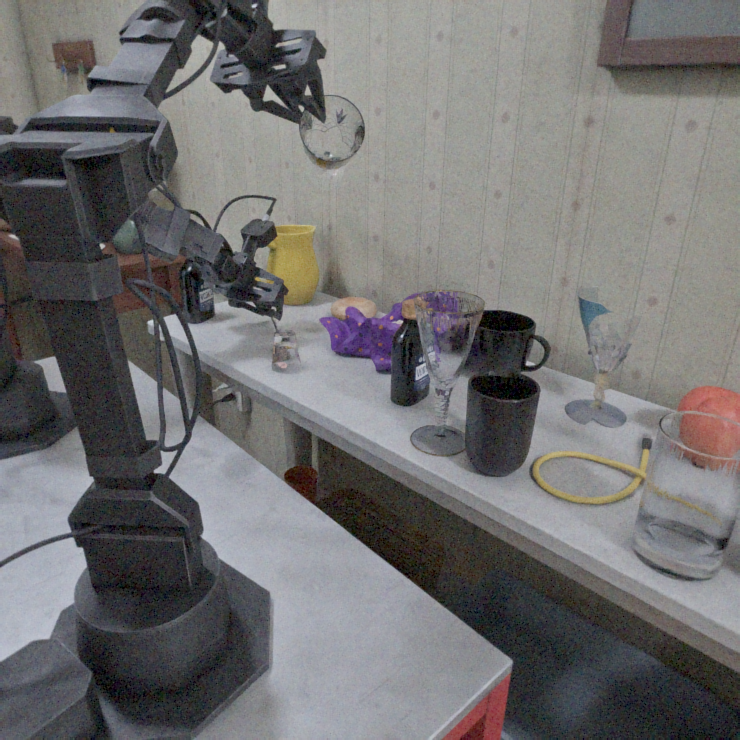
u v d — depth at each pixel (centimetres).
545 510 61.7
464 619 102.3
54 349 41.0
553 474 67.6
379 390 85.9
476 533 118.5
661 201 76.7
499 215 93.7
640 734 88.6
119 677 49.8
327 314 114.5
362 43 102.3
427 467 68.5
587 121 80.1
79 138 39.4
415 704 51.7
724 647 53.6
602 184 81.2
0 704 45.4
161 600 51.2
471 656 56.1
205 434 91.4
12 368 91.7
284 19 113.4
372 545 123.9
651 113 74.5
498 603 108.8
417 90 97.4
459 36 89.4
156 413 97.1
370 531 124.2
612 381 88.7
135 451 45.4
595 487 65.5
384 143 105.4
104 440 45.0
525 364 86.6
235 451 87.2
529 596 103.6
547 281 91.3
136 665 49.5
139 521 48.5
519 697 93.7
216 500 76.8
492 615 108.3
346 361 94.9
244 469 83.2
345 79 107.3
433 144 98.3
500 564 116.4
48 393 92.0
